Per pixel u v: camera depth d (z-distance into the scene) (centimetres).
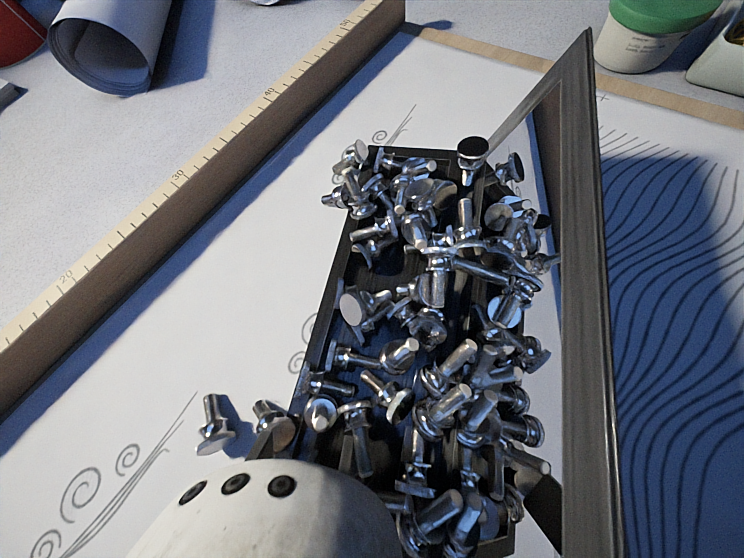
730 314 14.2
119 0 27.7
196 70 31.7
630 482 12.3
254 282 18.9
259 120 20.9
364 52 25.5
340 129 23.1
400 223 17.6
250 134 21.0
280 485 7.0
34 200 27.3
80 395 17.6
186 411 16.3
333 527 6.4
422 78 24.0
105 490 15.3
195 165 19.6
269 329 17.5
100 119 30.9
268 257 19.4
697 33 23.0
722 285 14.7
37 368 18.0
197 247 20.7
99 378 17.9
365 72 25.4
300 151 22.8
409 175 18.0
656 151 18.2
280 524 6.2
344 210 20.0
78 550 14.4
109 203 25.6
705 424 12.7
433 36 25.9
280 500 6.7
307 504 6.7
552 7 26.9
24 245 25.2
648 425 13.0
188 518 6.5
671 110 19.2
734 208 16.1
